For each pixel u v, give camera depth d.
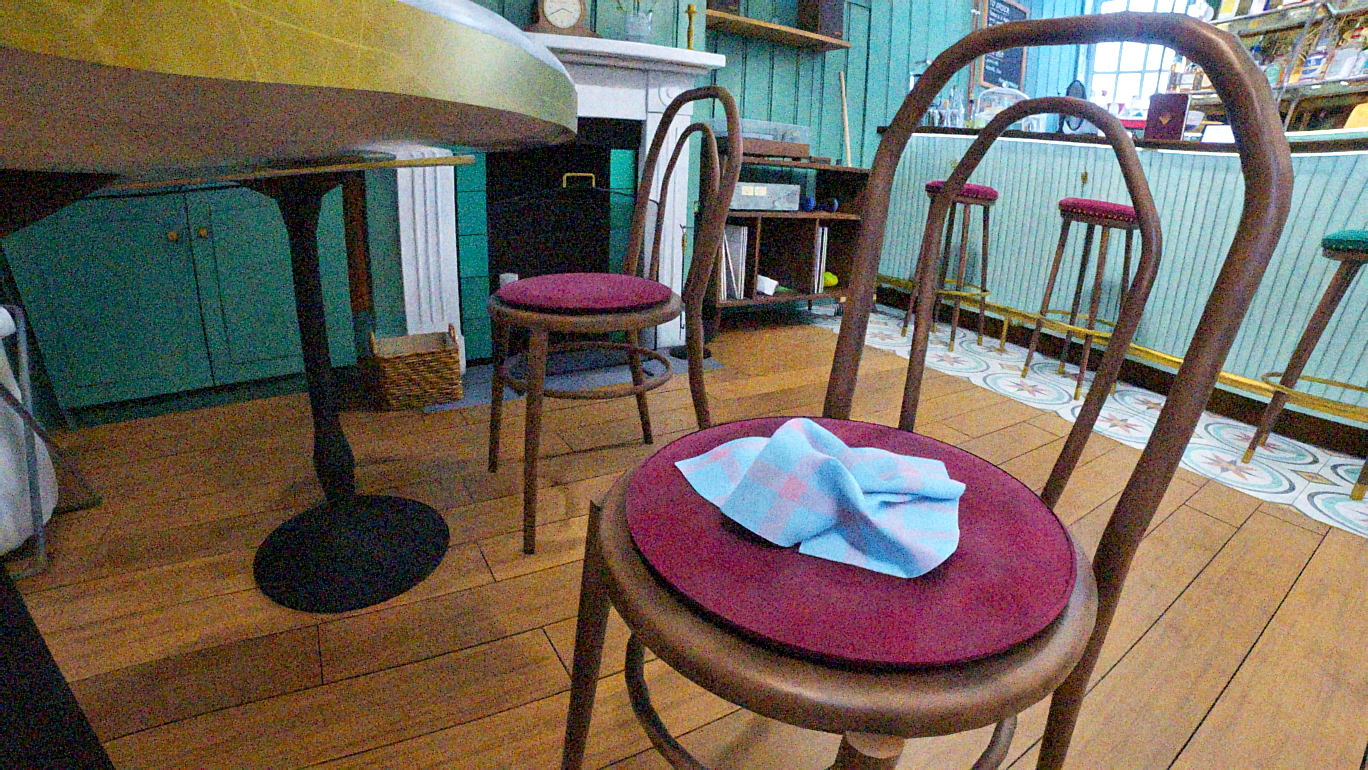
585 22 2.028
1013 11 3.593
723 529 0.416
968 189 2.462
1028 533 0.413
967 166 0.565
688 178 2.453
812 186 3.218
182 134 0.082
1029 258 2.719
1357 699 0.795
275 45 0.056
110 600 0.914
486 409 1.865
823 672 0.324
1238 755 0.703
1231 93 0.359
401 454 1.554
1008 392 2.196
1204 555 1.167
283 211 0.885
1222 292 0.369
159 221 1.504
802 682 0.316
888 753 0.289
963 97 3.603
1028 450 1.702
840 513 0.409
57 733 0.241
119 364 1.557
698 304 1.172
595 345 1.466
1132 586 1.077
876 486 0.438
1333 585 1.059
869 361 2.487
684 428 1.783
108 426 1.607
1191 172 1.993
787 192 2.678
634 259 1.442
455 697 0.828
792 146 2.563
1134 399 2.188
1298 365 1.498
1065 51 4.046
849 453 0.449
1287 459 1.671
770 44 2.812
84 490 1.252
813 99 3.038
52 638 0.821
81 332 1.477
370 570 1.048
